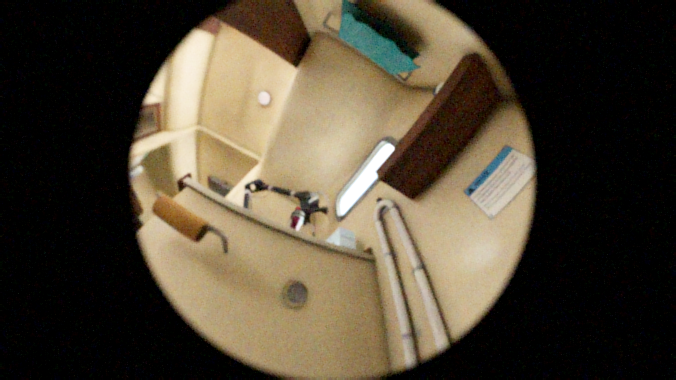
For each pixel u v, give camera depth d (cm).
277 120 90.8
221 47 83.4
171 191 129.2
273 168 109.0
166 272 13.5
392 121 71.6
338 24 44.3
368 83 72.1
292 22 44.4
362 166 82.7
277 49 50.6
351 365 16.3
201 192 27.8
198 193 27.8
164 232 17.3
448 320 16.2
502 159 19.9
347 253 39.7
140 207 72.4
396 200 48.5
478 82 21.3
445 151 32.0
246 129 131.0
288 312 21.0
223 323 13.9
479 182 23.9
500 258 14.4
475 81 21.4
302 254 32.9
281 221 102.2
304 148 97.6
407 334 19.0
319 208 80.2
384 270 37.8
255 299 19.9
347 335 21.6
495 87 20.8
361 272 37.4
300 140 94.8
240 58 92.8
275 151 101.1
